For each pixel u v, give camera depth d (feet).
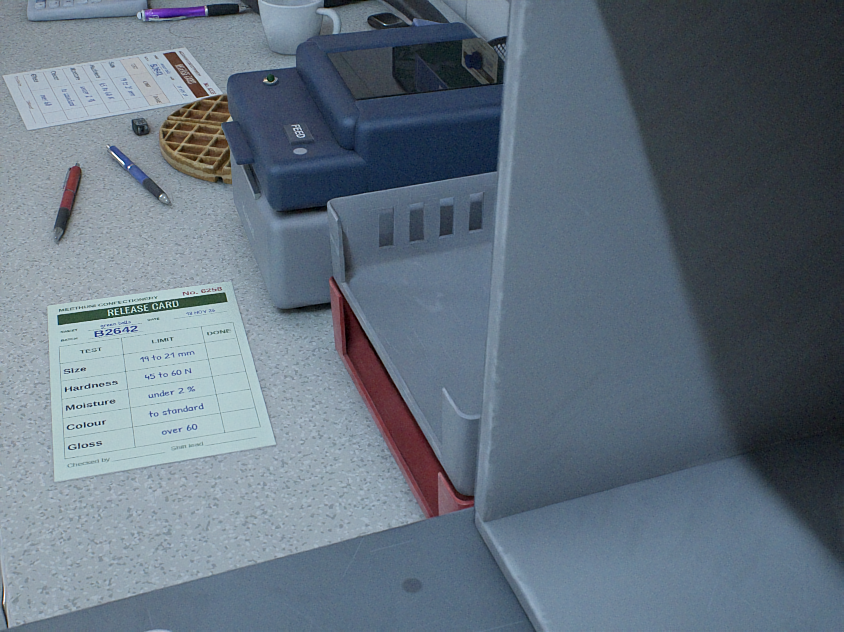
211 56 4.416
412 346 2.561
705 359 1.650
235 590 1.635
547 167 1.356
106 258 3.237
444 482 2.228
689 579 1.595
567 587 1.578
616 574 1.599
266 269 2.972
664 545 1.646
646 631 1.520
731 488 1.745
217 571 2.307
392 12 4.841
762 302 1.627
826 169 1.527
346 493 2.497
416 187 2.750
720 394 1.706
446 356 2.534
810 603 1.565
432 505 2.455
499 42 3.803
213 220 3.420
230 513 2.439
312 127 2.914
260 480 2.523
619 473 1.722
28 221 3.390
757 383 1.723
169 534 2.386
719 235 1.522
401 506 2.469
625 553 1.632
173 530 2.395
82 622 1.582
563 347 1.532
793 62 1.404
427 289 2.747
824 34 1.398
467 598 1.634
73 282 3.135
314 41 3.161
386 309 2.675
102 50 4.437
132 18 4.713
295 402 2.743
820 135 1.488
